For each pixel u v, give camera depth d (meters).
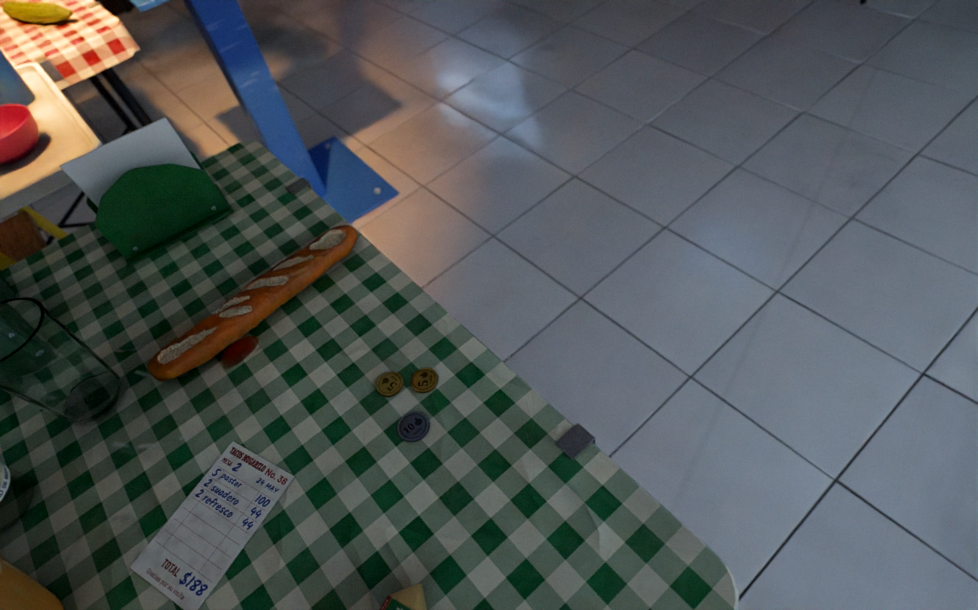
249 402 0.526
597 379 1.325
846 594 0.998
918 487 1.086
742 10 2.202
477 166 1.855
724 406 1.240
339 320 0.571
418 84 2.209
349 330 0.561
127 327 0.607
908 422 1.162
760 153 1.705
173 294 0.627
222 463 0.490
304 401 0.518
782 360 1.286
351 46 2.476
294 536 0.444
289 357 0.551
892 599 0.984
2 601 0.364
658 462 1.186
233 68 1.455
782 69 1.939
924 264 1.386
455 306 1.516
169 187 0.645
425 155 1.930
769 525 1.082
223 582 0.430
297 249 0.642
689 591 0.382
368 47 2.448
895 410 1.181
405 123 2.062
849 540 1.048
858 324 1.313
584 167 1.778
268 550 0.440
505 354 1.402
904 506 1.069
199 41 2.725
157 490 0.485
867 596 0.992
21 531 0.480
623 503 0.424
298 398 0.521
